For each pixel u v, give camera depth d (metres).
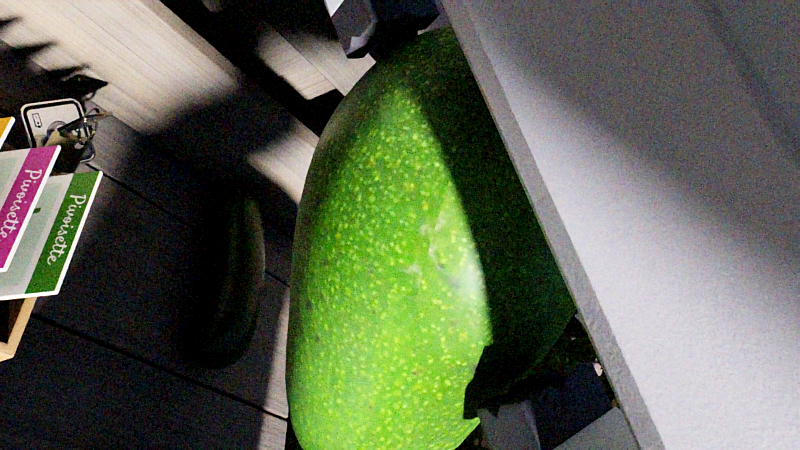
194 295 0.552
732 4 0.070
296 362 0.135
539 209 0.092
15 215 0.340
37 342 0.426
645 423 0.080
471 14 0.098
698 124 0.071
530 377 0.131
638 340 0.080
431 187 0.120
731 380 0.071
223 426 0.527
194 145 0.578
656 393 0.078
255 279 0.555
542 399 0.114
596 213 0.083
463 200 0.119
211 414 0.521
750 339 0.069
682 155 0.073
